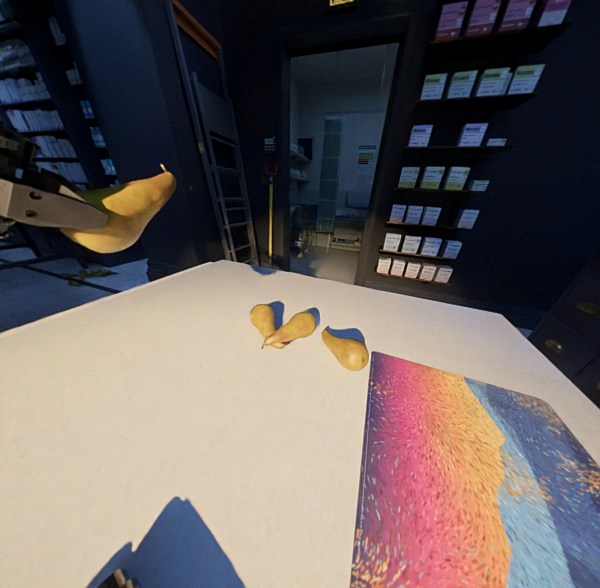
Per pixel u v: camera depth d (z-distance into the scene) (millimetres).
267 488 211
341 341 360
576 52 1065
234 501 201
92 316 465
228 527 185
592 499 218
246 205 1981
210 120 1439
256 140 1779
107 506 192
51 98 1859
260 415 280
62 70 1839
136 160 1491
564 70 1103
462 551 180
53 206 148
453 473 232
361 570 167
